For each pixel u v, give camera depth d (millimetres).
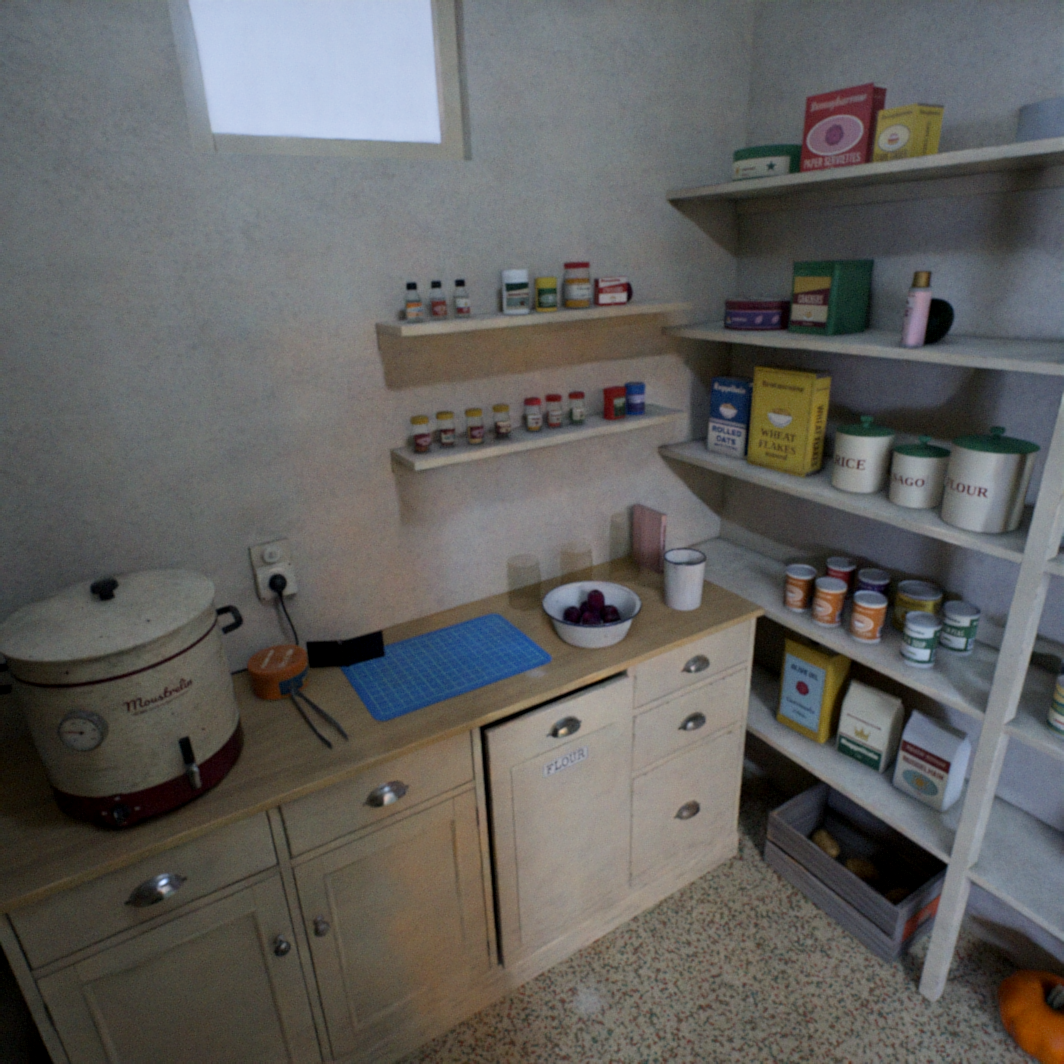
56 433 1383
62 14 1209
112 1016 1289
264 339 1529
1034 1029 1616
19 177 1242
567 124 1743
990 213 1551
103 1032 1282
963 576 1782
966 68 1528
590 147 1793
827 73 1791
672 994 1836
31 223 1269
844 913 1972
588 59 1721
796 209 1927
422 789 1500
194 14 1357
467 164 1644
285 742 1457
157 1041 1354
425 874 1588
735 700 1999
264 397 1565
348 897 1493
